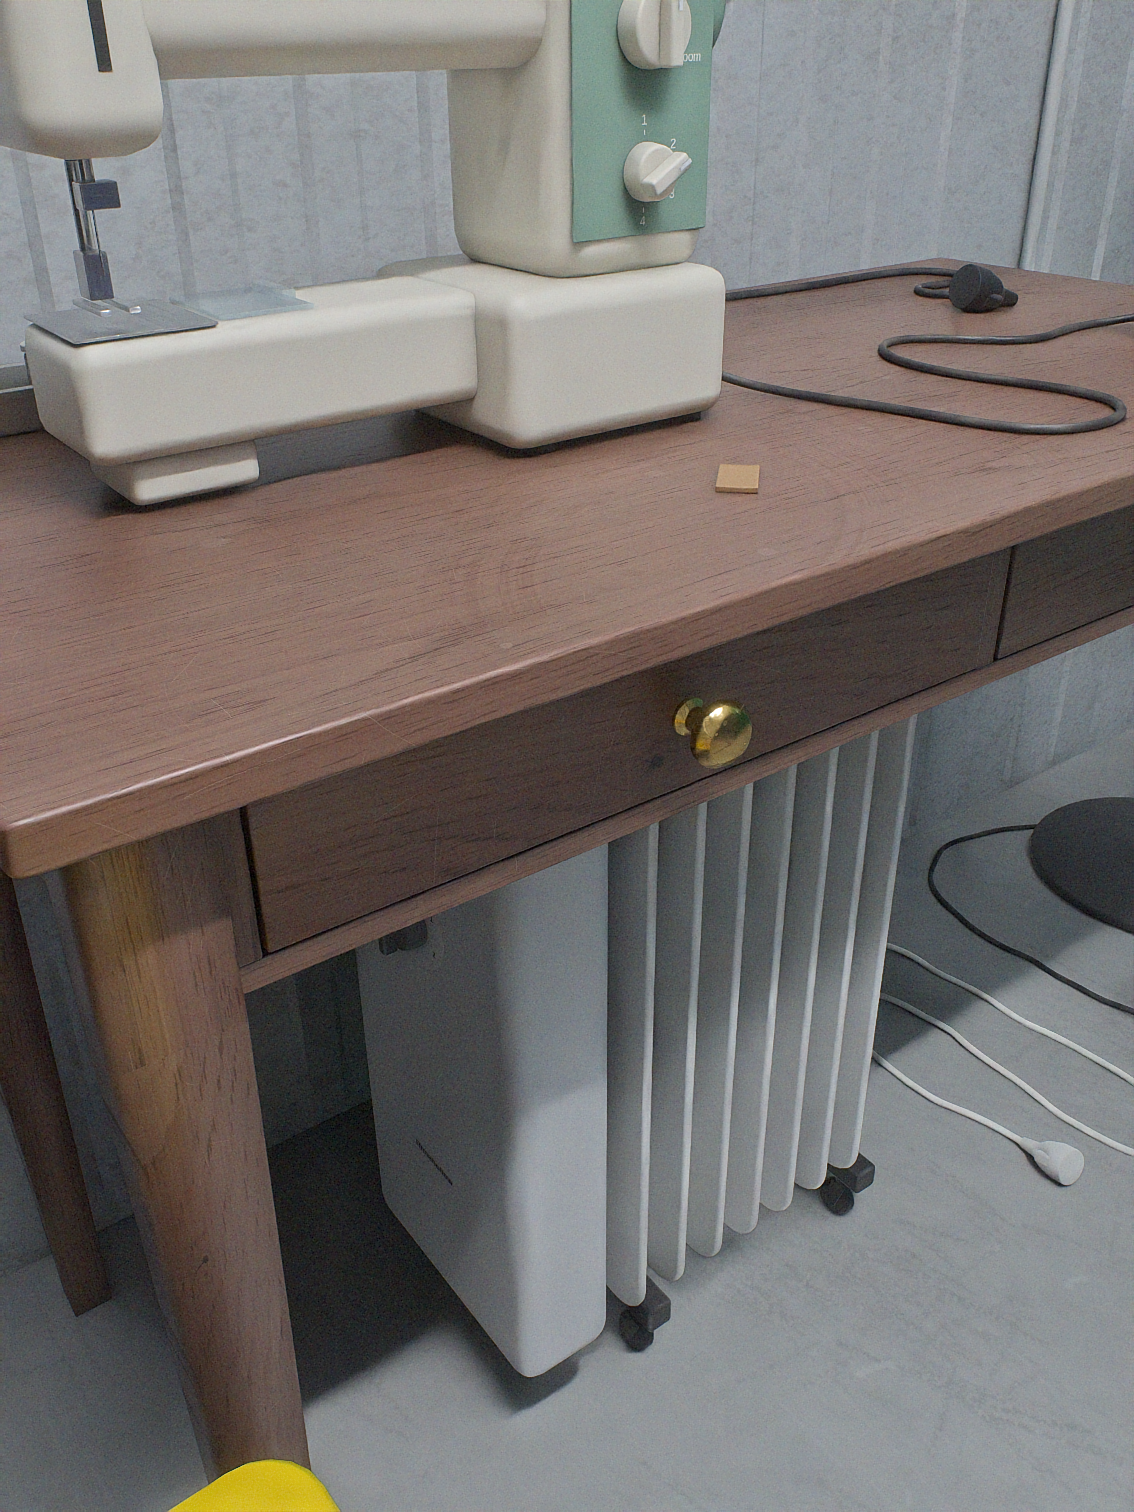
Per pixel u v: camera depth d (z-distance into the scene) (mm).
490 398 728
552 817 600
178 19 567
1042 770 1930
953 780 1792
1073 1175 1243
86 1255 1113
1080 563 781
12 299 864
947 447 748
